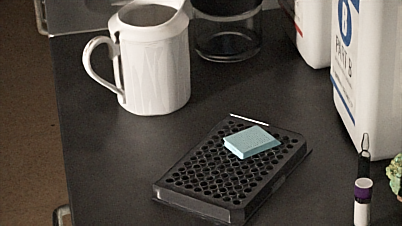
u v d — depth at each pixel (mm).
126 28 935
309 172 882
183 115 968
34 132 2637
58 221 974
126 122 962
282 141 899
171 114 971
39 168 2501
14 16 3200
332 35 916
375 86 842
